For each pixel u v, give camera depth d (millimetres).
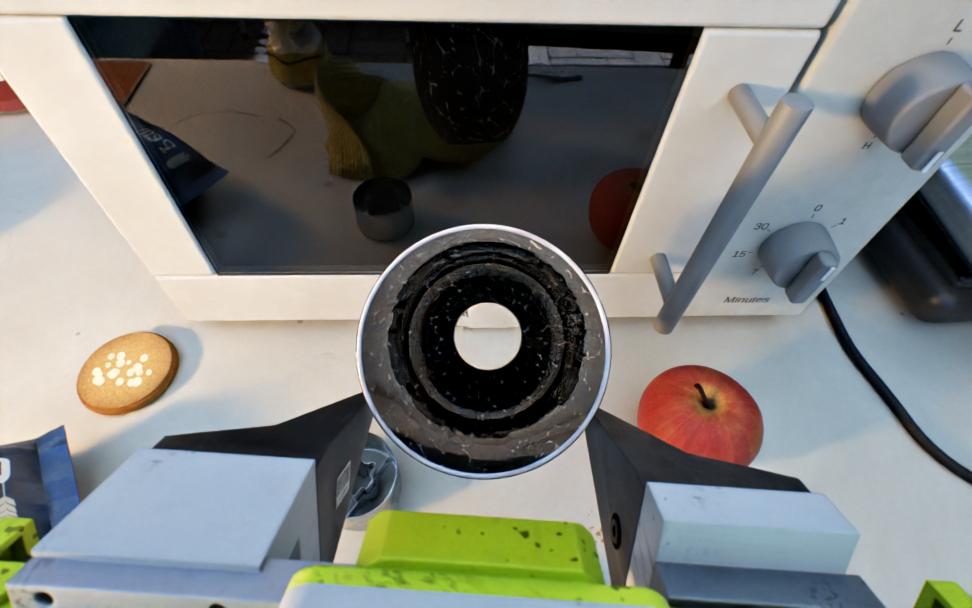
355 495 276
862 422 341
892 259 391
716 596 93
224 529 89
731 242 305
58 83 212
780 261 291
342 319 357
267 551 85
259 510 93
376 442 306
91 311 373
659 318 298
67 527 87
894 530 301
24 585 78
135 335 353
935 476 321
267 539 87
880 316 394
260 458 107
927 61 210
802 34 206
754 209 284
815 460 324
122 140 234
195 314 346
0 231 416
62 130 229
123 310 374
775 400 348
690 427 272
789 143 195
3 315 369
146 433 320
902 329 387
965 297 356
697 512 99
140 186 256
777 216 289
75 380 340
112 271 395
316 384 344
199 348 358
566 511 301
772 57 213
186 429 323
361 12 193
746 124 211
